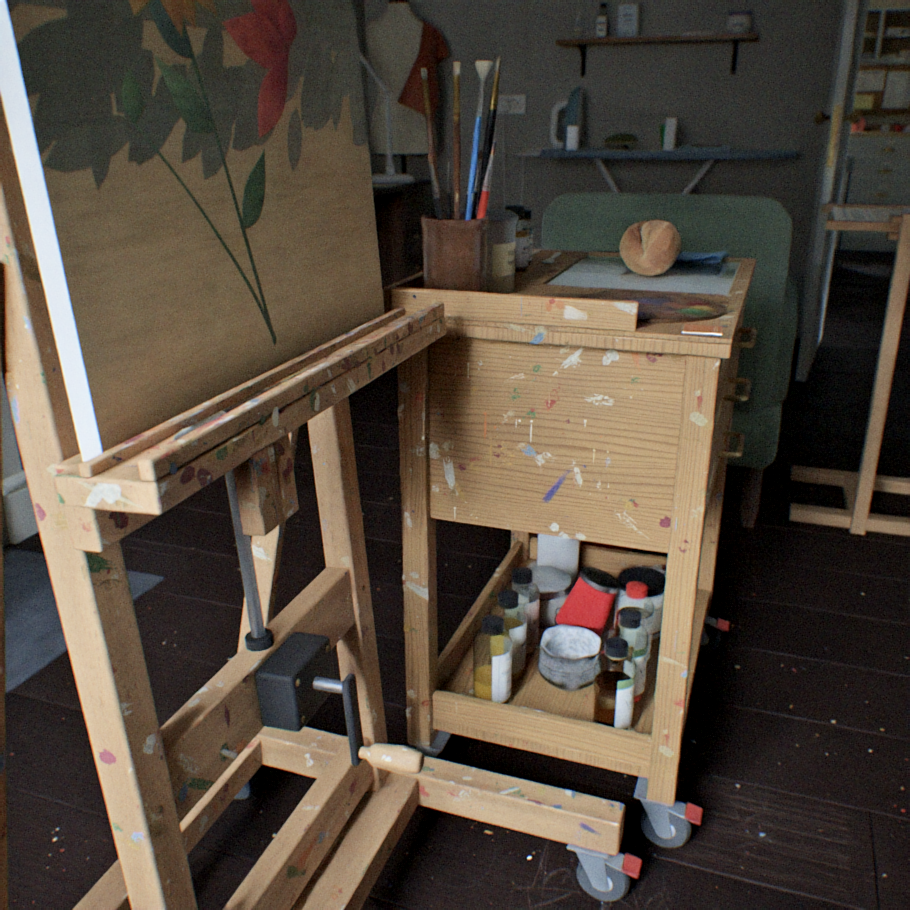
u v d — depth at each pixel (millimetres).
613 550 1873
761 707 1695
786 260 2124
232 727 925
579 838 1238
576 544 1788
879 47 6904
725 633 1935
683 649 1223
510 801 1258
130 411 673
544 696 1482
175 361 720
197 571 2212
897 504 2559
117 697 754
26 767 1552
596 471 1193
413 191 3992
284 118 853
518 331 1138
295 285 887
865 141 6845
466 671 1549
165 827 823
